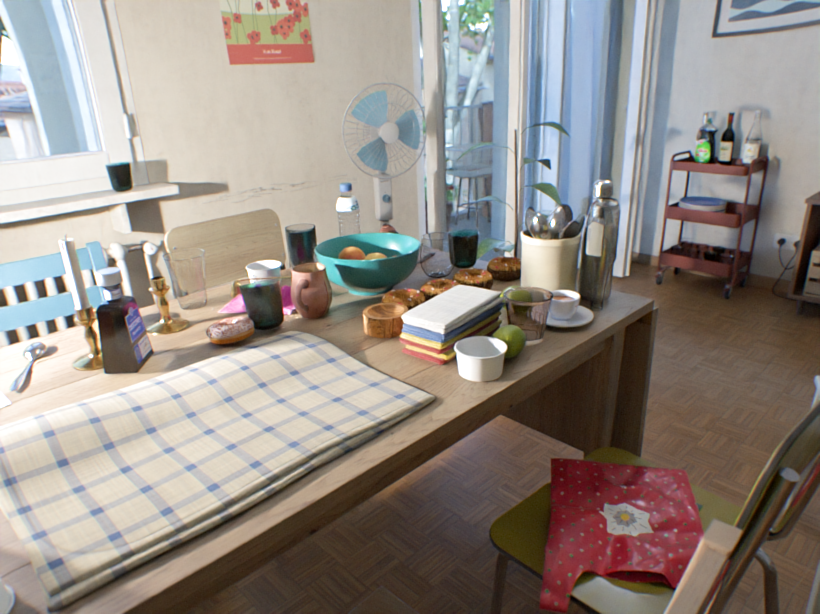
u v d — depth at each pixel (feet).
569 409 5.043
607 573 3.109
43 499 2.276
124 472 2.433
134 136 6.761
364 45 8.666
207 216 7.631
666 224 12.459
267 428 2.710
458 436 3.174
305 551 5.362
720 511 3.511
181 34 6.829
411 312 3.379
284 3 7.620
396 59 9.147
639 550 3.173
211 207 7.639
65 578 1.910
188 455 2.535
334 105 8.564
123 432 2.652
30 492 2.304
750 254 11.137
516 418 5.552
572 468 3.895
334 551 5.349
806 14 9.725
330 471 2.434
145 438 2.644
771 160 10.651
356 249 4.600
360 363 3.322
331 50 8.298
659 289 11.481
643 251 13.013
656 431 6.931
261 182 8.051
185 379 3.116
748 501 2.119
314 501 2.265
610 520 3.438
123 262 6.676
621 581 3.059
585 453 4.627
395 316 3.666
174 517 2.168
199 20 6.930
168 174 7.146
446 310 3.385
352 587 4.954
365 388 3.036
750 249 11.116
